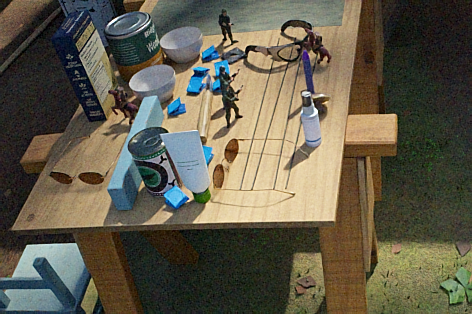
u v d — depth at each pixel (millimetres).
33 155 1167
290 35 1310
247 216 981
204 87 1211
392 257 1779
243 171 1046
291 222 969
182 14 1427
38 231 1018
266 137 1091
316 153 1058
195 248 1861
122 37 1150
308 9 1377
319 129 1048
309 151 1063
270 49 1203
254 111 1147
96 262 1326
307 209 979
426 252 1781
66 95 2470
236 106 1112
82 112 1211
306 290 1733
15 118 2415
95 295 1786
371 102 1715
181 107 1170
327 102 1145
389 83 2288
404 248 1795
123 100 1116
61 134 1199
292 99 1157
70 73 1081
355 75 1667
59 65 2641
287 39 1300
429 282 1717
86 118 1196
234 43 1311
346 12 1354
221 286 1765
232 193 1016
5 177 2176
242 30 1344
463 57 2367
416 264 1757
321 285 1739
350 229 1223
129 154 1020
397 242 1811
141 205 1020
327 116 1119
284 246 1836
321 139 1070
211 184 1034
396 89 2261
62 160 1120
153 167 966
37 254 1611
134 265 1842
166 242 1665
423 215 1867
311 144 1064
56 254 1604
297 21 1277
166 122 1155
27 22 2996
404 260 1769
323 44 1274
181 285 1780
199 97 1194
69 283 1537
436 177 1961
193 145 913
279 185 1018
